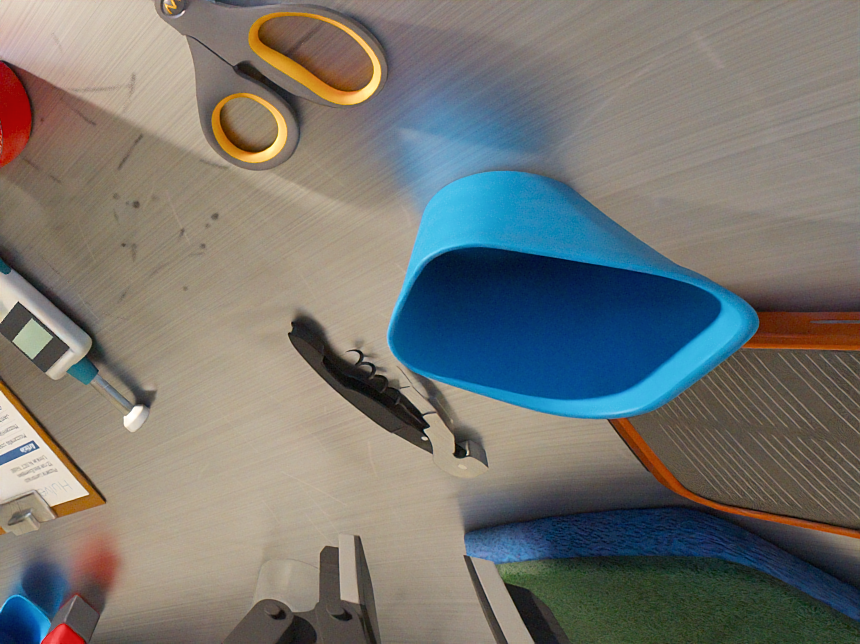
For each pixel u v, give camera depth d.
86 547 0.599
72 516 0.588
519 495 0.355
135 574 0.577
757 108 0.255
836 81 0.249
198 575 0.529
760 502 0.297
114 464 0.521
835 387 0.271
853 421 0.275
